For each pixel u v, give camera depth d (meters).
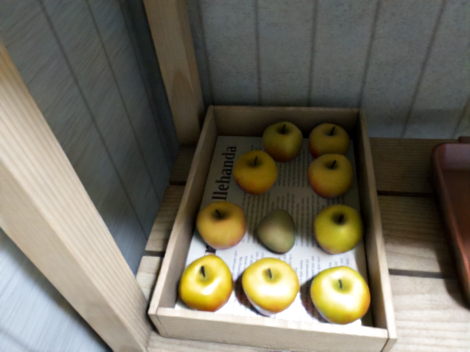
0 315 0.387
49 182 0.281
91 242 0.344
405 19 0.602
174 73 0.636
